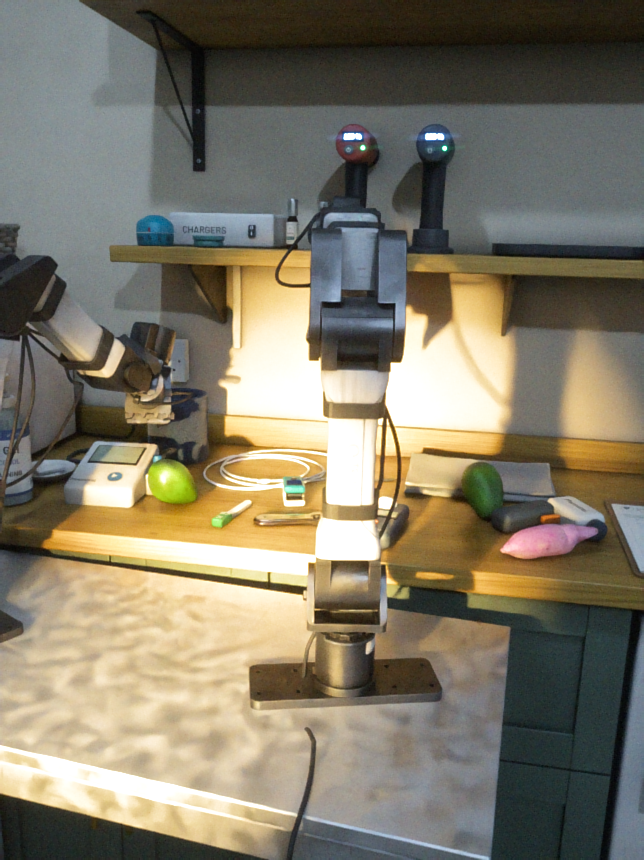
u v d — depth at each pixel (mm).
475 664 866
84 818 1265
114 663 849
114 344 1089
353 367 740
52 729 734
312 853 640
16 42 1501
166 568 1120
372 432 742
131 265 1563
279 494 1292
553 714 1069
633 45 1309
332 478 753
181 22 1258
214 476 1379
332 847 633
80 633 911
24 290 916
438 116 1392
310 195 1465
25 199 1572
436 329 1480
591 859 1102
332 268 714
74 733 729
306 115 1433
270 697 777
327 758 703
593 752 1063
